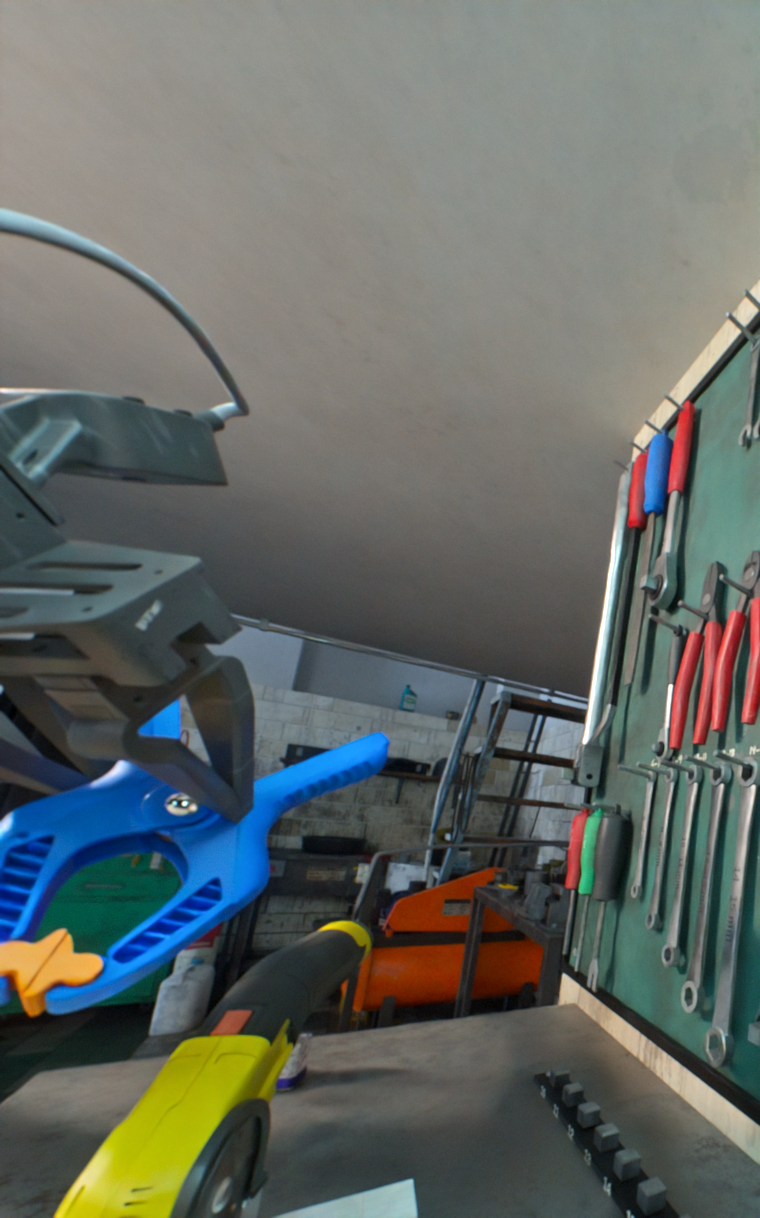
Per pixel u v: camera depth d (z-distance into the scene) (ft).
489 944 9.505
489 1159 1.099
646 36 1.319
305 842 11.550
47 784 0.693
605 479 3.032
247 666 12.291
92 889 9.028
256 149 1.613
